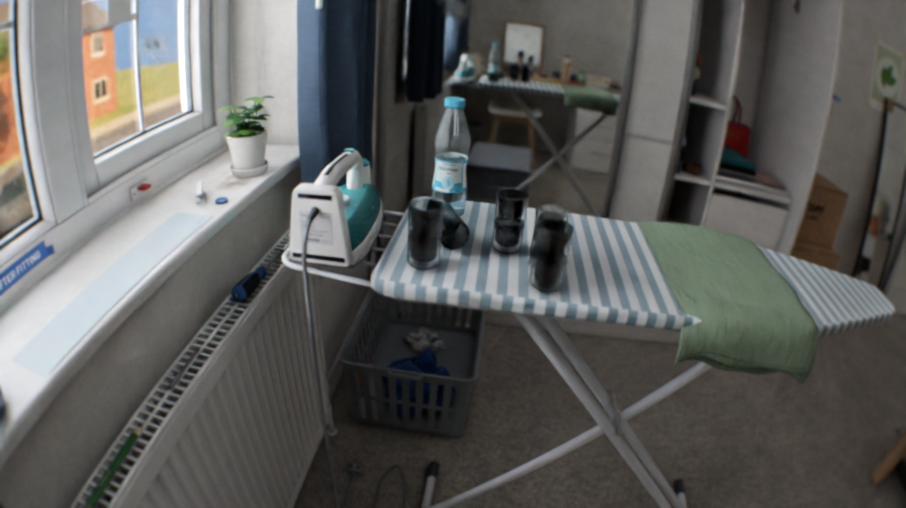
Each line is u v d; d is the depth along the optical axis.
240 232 0.936
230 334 0.757
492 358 1.899
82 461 0.483
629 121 1.637
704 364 0.869
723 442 1.495
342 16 0.917
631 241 0.850
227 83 1.093
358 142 1.086
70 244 0.652
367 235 0.776
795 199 1.657
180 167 0.969
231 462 0.772
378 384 1.448
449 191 0.845
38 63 0.486
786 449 1.427
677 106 1.574
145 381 0.648
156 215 0.789
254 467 0.876
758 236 1.792
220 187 0.912
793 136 1.659
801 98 1.564
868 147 1.936
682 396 1.720
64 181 0.615
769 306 0.672
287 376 1.026
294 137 1.167
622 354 1.946
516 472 1.095
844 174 2.058
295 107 1.126
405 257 0.748
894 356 1.880
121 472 0.518
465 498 1.171
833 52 1.267
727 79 1.542
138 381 0.629
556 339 0.936
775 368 0.634
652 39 1.470
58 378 0.419
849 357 1.900
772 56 1.782
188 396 0.631
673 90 1.547
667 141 1.644
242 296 0.826
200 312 0.812
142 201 0.844
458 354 1.904
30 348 0.440
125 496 0.462
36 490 0.381
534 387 1.763
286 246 1.026
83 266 0.620
